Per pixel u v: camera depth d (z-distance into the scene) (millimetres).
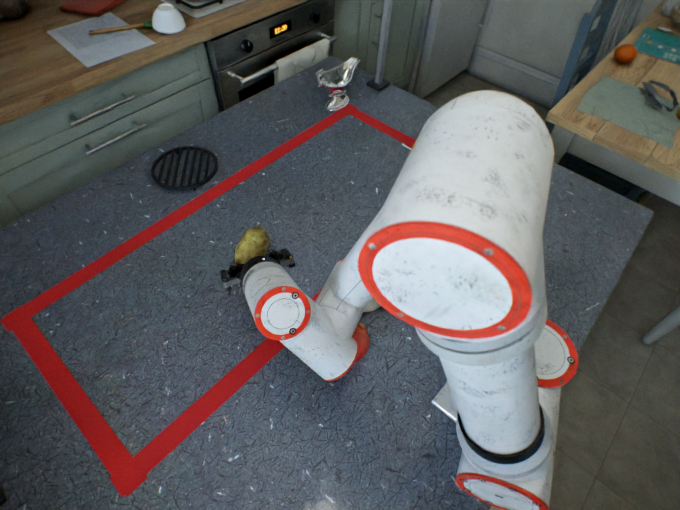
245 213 1068
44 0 1413
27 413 745
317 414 762
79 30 1275
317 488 687
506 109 318
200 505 666
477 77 2936
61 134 1195
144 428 737
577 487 1341
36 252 971
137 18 1338
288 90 1433
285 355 832
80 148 1260
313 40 1693
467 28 2592
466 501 681
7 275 929
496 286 258
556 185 1171
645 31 1759
